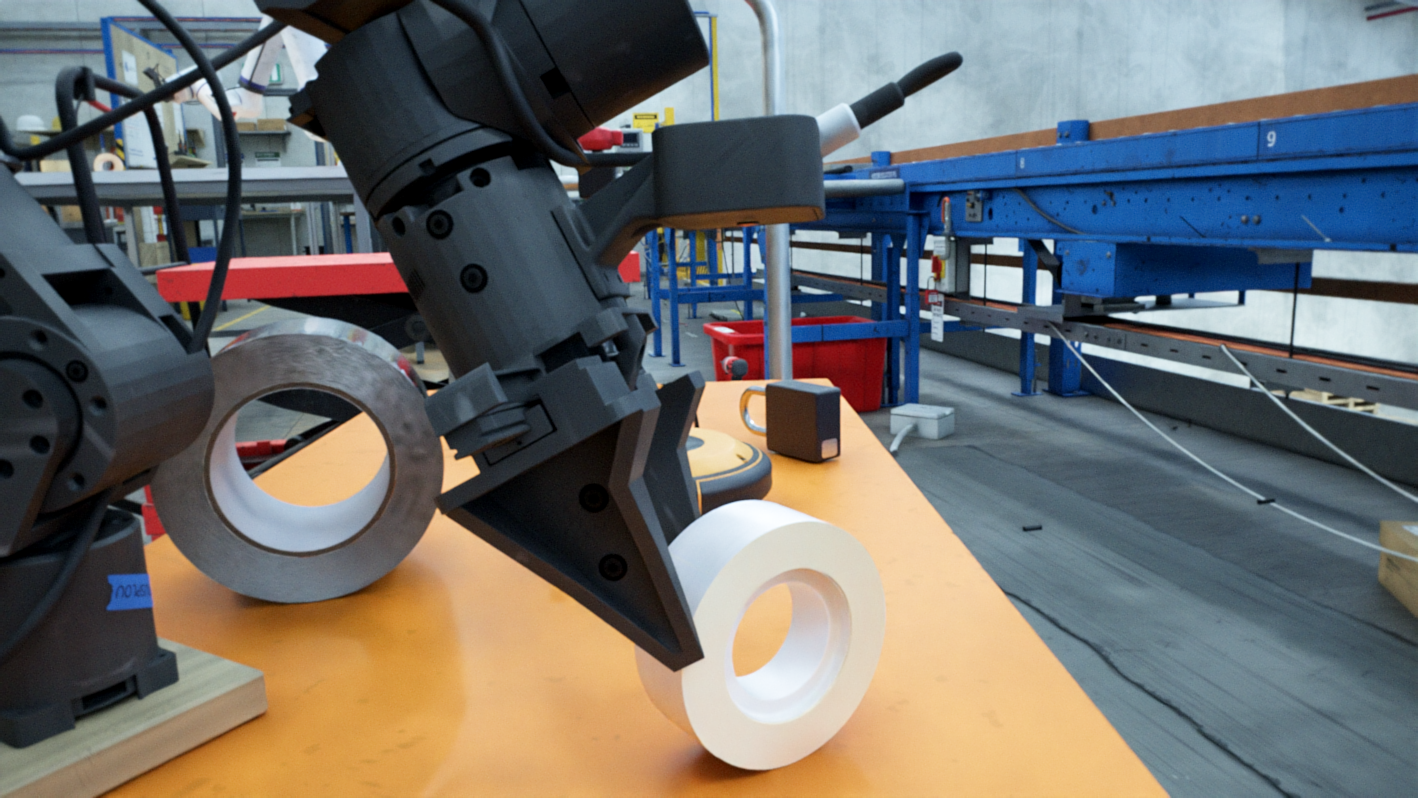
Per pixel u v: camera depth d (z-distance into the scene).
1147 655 1.530
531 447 0.249
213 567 0.447
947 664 0.382
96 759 0.305
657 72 0.291
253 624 0.439
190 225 8.813
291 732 0.344
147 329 0.326
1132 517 2.220
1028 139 3.868
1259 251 1.854
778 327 1.139
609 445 0.274
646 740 0.333
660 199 0.276
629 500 0.264
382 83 0.277
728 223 0.303
